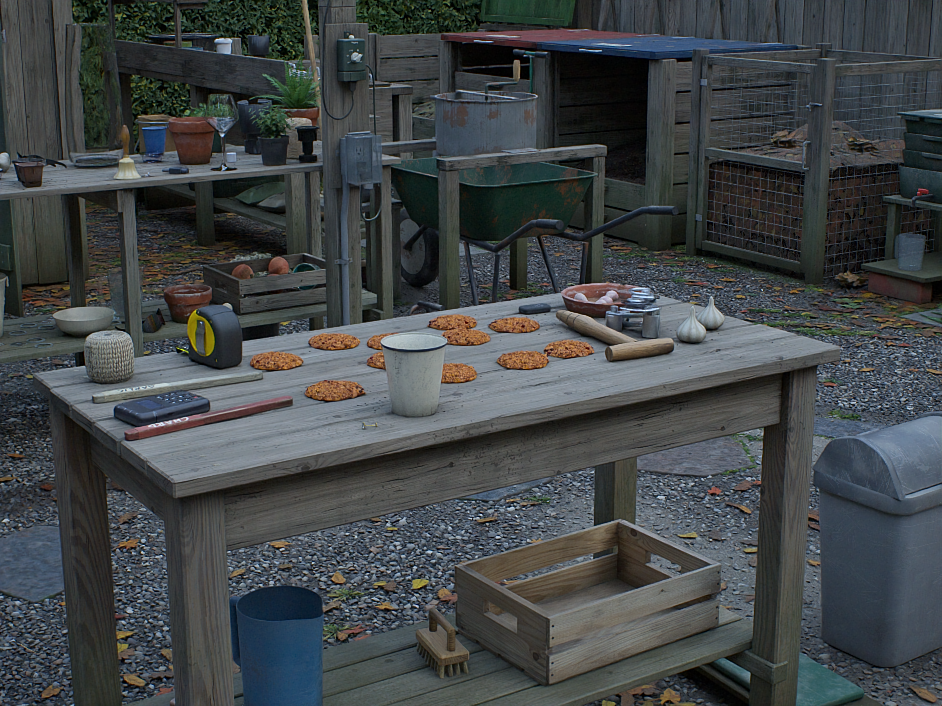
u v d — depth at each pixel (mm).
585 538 2889
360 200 4725
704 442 4610
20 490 4231
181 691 2043
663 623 2668
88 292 6699
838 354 2529
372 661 2638
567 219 6043
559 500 4153
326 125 4691
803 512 2615
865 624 3167
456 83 8932
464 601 2713
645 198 7575
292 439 2055
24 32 6498
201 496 1956
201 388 2296
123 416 2124
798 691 2918
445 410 2183
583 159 8471
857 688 2928
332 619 3412
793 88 7851
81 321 4631
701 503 4121
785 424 2553
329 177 4726
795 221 6915
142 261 7319
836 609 3227
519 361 2402
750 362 2433
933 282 6847
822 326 6027
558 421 2286
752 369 2423
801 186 6846
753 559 3725
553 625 2511
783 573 2621
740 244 7248
